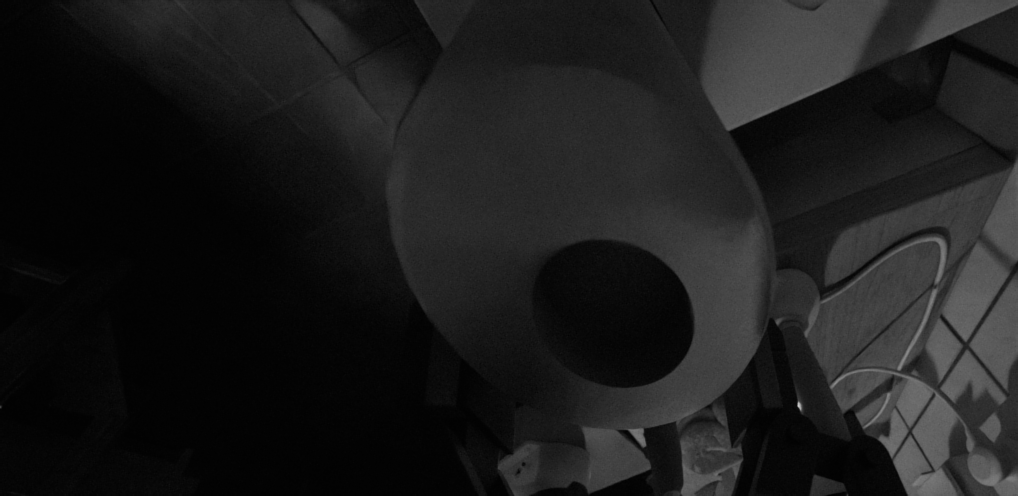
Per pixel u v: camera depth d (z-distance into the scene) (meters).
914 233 0.249
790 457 0.067
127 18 0.490
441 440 0.053
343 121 0.614
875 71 0.318
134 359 0.893
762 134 0.320
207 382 0.988
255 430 1.173
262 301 0.836
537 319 0.056
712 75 0.186
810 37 0.181
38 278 0.615
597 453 0.725
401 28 0.542
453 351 0.058
